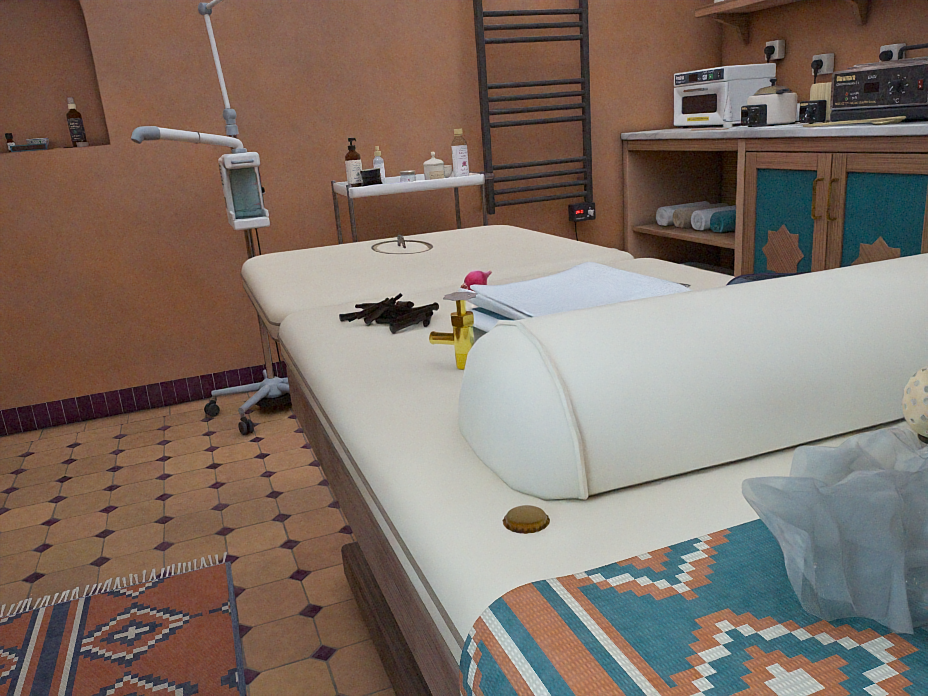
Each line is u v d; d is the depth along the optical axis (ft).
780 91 8.953
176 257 9.348
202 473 7.667
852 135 7.377
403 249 5.483
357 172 9.301
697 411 1.779
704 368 1.821
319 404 2.742
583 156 10.672
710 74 10.107
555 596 1.361
